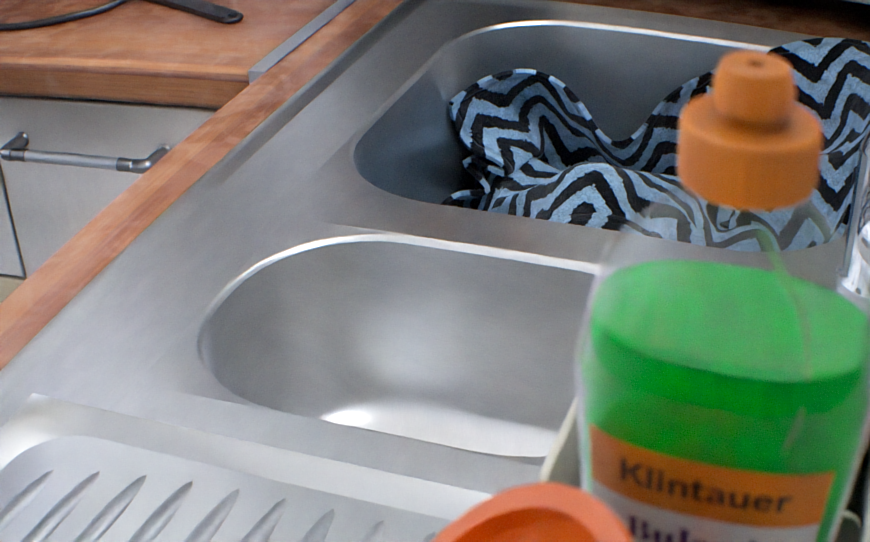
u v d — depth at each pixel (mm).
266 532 557
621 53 1031
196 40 1041
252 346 739
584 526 312
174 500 576
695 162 279
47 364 656
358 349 789
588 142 1075
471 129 1034
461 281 747
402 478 574
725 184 276
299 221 766
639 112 1056
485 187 1037
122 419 617
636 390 313
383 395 803
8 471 597
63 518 569
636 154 1018
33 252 1215
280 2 1108
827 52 961
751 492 319
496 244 735
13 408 626
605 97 1059
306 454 590
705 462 317
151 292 709
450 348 774
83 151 1110
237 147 847
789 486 315
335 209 776
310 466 586
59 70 1036
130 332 677
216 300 700
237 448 597
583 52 1042
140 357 657
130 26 1086
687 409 309
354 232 753
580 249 728
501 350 762
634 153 1016
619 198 875
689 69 1018
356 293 768
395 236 748
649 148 1022
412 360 789
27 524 567
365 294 769
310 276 754
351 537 555
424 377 791
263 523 561
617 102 1058
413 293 763
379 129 892
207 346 682
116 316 690
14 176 1159
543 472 433
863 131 887
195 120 1046
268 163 832
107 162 1062
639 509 337
